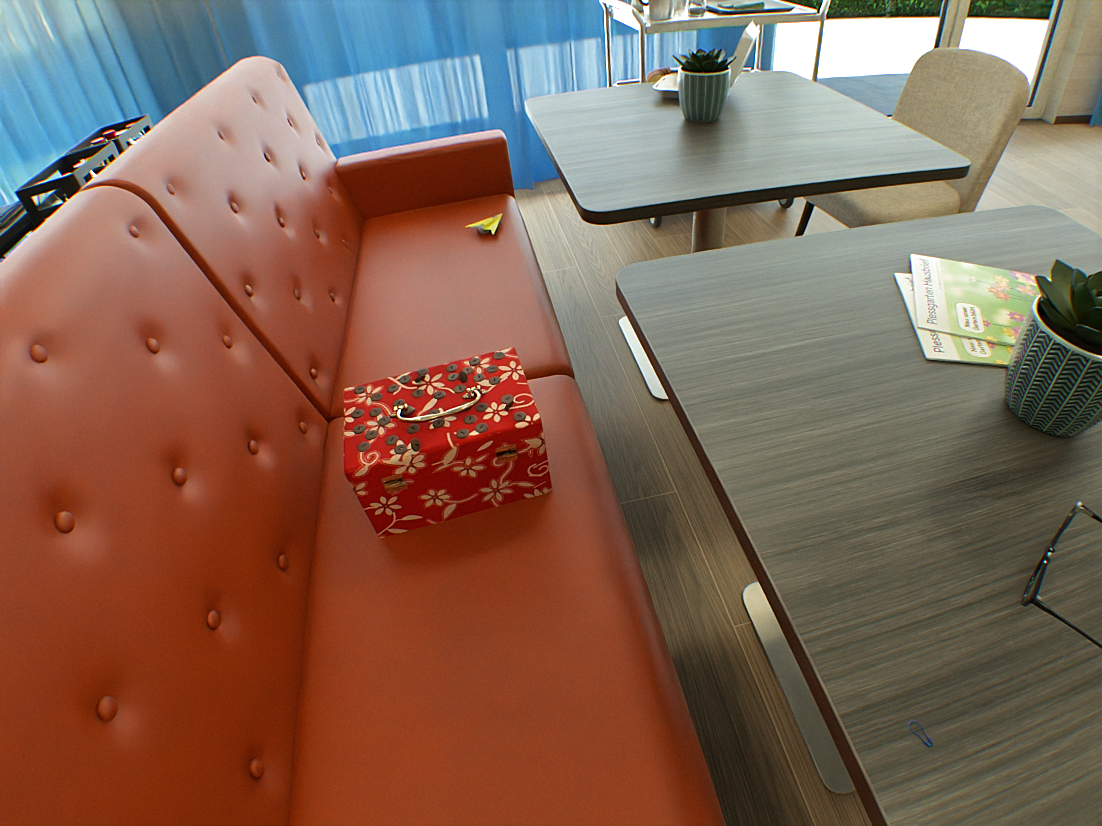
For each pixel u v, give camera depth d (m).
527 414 0.881
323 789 0.661
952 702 0.411
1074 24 3.089
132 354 0.692
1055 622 0.443
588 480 0.996
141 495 0.628
